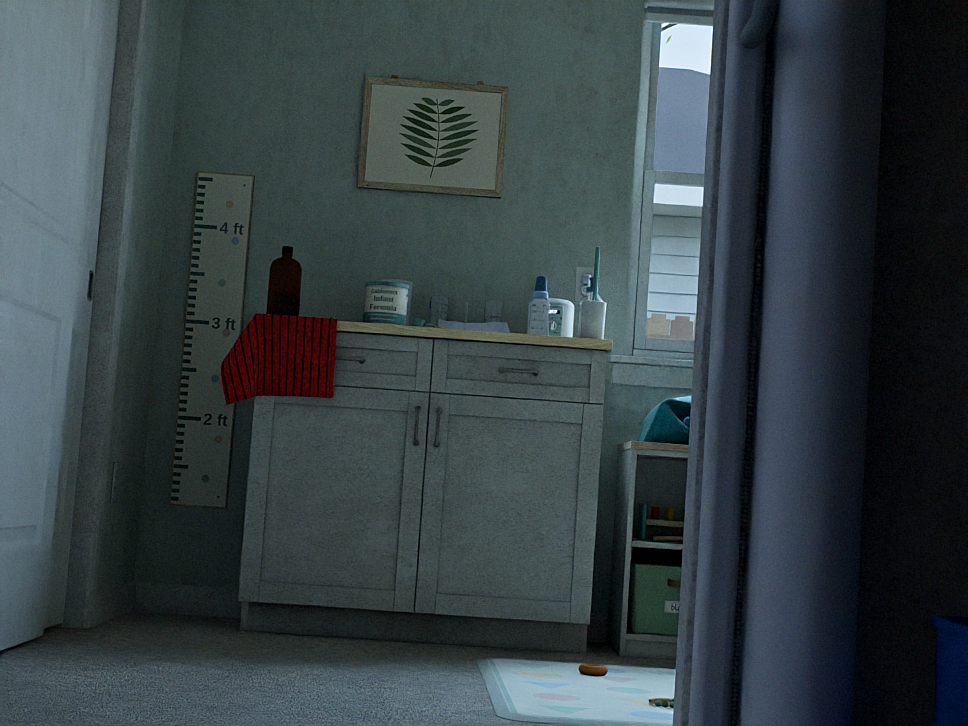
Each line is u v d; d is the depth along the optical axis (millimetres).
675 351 4813
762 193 799
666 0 4820
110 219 4118
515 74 4784
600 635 4629
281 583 4184
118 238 4118
